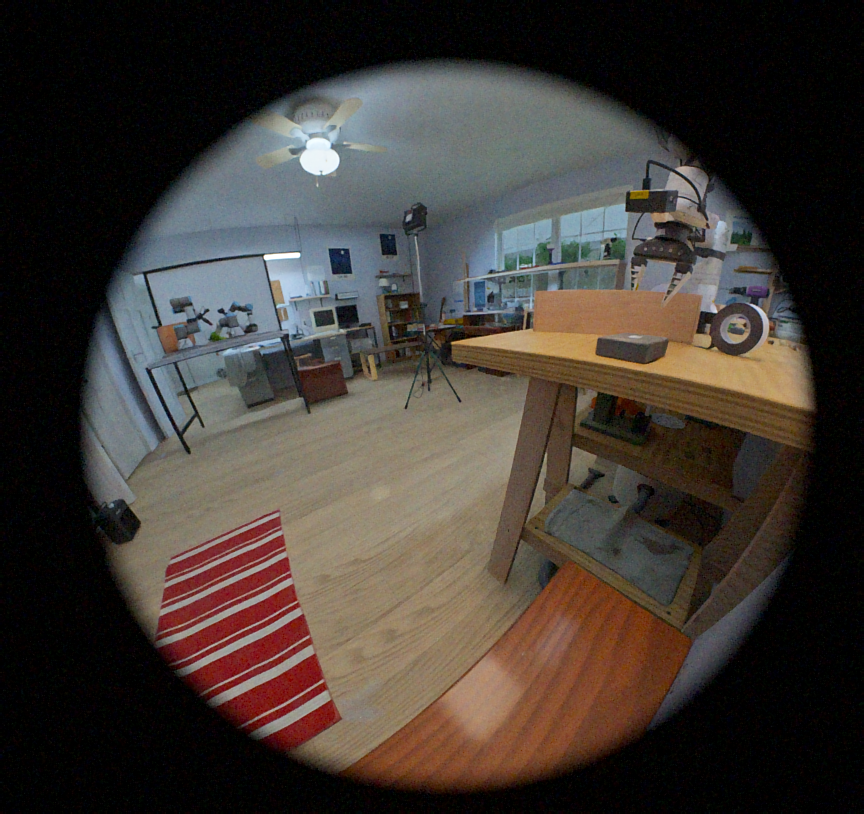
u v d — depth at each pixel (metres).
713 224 0.272
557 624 0.257
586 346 0.365
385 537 1.064
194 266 1.921
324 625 0.720
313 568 0.924
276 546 1.010
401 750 0.159
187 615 0.681
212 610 0.718
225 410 2.945
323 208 2.674
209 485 1.454
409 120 1.354
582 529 0.678
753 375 0.208
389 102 1.146
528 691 0.199
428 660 0.627
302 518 1.183
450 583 0.854
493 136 1.597
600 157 1.776
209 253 2.465
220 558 0.936
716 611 0.342
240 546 1.005
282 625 0.703
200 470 1.629
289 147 1.200
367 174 2.064
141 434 1.876
